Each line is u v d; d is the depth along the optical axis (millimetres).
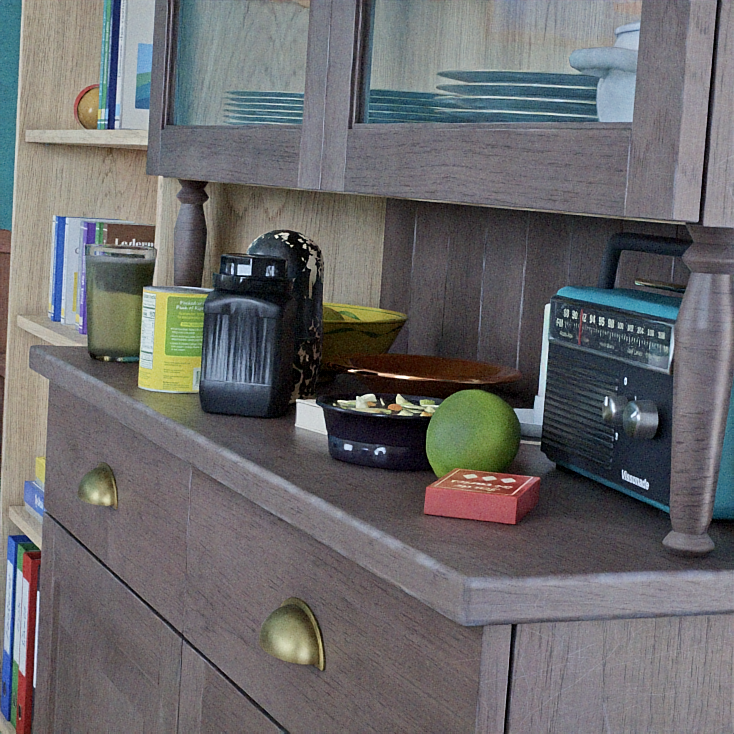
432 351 2103
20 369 3049
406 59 2193
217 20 2103
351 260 2293
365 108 1526
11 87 3977
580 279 1780
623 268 1703
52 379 1980
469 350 2011
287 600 1328
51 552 2070
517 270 1906
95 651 1885
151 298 1738
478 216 1995
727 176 1056
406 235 2179
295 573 1319
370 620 1186
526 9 1901
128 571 1754
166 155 2032
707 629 1094
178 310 1729
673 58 1047
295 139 1640
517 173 1229
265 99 1905
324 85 1573
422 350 2129
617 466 1286
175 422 1546
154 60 2086
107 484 1806
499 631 1036
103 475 1818
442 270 2081
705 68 1042
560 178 1172
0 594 3086
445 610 1026
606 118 1233
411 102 1675
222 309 1591
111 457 1822
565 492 1314
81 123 2903
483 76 1436
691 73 1039
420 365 1823
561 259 1817
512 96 1438
